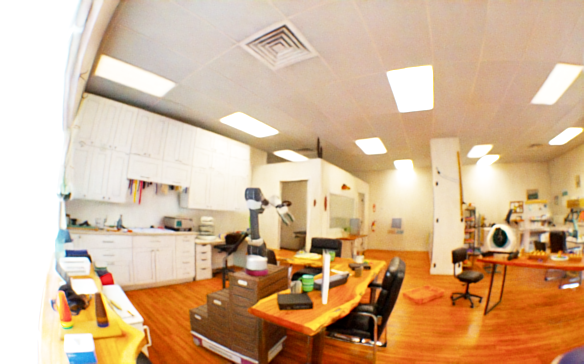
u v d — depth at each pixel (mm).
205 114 3720
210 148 4196
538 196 4314
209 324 1561
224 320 1499
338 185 5509
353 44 1900
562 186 3253
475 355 1116
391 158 6277
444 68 1954
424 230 6822
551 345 614
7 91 154
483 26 1138
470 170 6044
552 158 3719
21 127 297
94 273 1271
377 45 1855
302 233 6970
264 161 6198
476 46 1425
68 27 390
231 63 2298
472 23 1169
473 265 4039
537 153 3720
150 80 2439
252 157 5791
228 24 1661
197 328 1622
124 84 2404
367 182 8258
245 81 2709
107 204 2782
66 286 662
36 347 253
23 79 214
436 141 4212
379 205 7892
